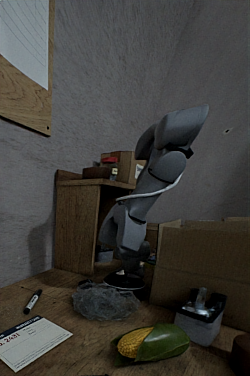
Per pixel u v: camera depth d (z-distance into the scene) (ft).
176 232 1.750
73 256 2.839
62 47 2.494
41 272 2.938
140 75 4.238
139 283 2.132
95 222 2.559
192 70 5.085
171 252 1.820
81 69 2.821
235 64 4.826
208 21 5.013
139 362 1.285
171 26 4.682
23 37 2.044
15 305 1.948
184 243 1.738
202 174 5.117
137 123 4.684
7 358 1.284
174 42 5.048
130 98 4.142
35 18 2.128
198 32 5.066
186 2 4.859
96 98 3.225
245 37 4.798
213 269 1.674
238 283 1.620
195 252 1.710
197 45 5.063
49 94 2.396
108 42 3.179
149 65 4.431
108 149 3.845
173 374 1.208
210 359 1.348
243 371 1.229
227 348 1.465
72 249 2.827
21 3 2.010
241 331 1.670
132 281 2.108
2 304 1.964
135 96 4.296
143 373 1.204
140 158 2.395
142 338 1.229
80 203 2.626
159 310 1.915
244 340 1.283
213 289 1.706
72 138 2.938
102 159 3.075
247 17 4.808
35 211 2.613
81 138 3.109
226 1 4.930
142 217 1.936
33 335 1.504
